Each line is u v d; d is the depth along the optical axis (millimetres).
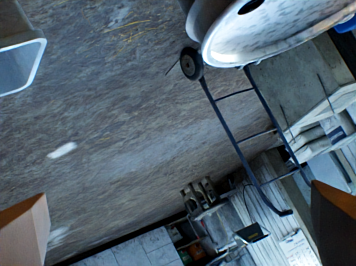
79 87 4195
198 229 11209
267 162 9523
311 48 4448
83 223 8147
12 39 2048
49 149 5014
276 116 4861
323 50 4430
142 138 5940
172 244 10703
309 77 4527
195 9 1684
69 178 6006
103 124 5077
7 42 2039
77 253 9977
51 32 3372
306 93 4584
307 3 1870
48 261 9425
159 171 7500
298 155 7897
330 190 179
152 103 5173
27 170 5225
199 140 7045
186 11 1764
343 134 7402
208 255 11185
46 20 3239
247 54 2008
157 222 10841
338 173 11850
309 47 4459
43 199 192
